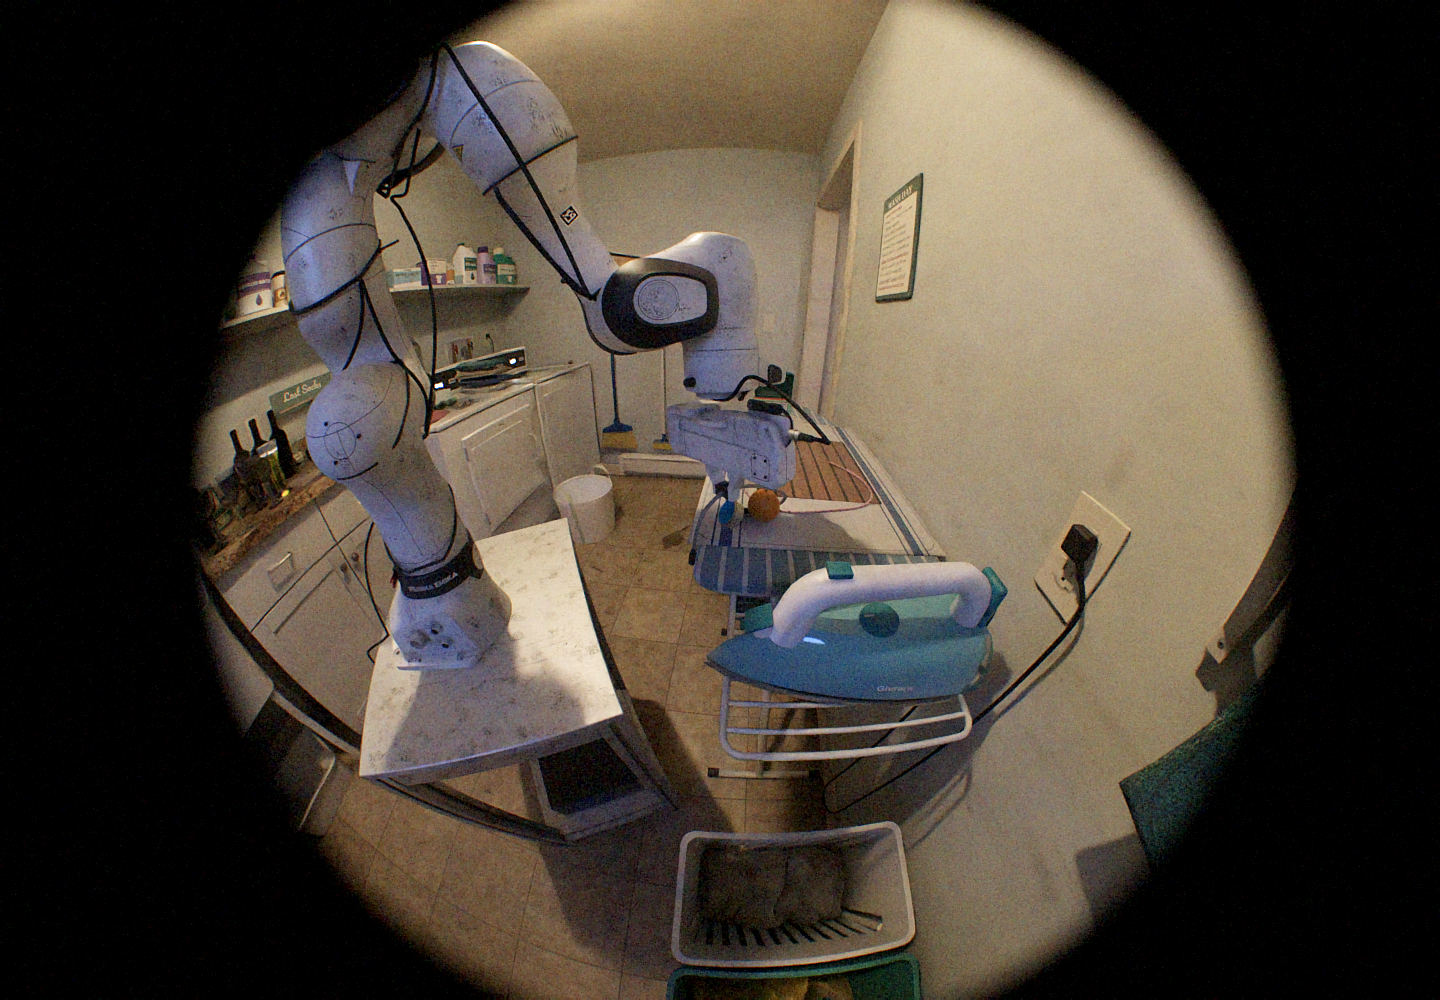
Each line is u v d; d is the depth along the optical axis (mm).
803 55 490
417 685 270
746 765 880
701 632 1360
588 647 389
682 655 1250
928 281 495
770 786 818
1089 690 170
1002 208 253
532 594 452
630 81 622
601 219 1564
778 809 750
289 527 385
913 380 600
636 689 1092
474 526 1128
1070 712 183
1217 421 72
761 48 469
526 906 353
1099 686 161
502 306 1827
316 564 485
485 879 375
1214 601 71
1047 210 183
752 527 496
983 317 358
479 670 321
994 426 363
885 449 749
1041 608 260
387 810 391
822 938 239
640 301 243
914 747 237
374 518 218
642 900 466
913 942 190
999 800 223
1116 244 119
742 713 1050
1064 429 241
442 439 906
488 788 635
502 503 1280
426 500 259
